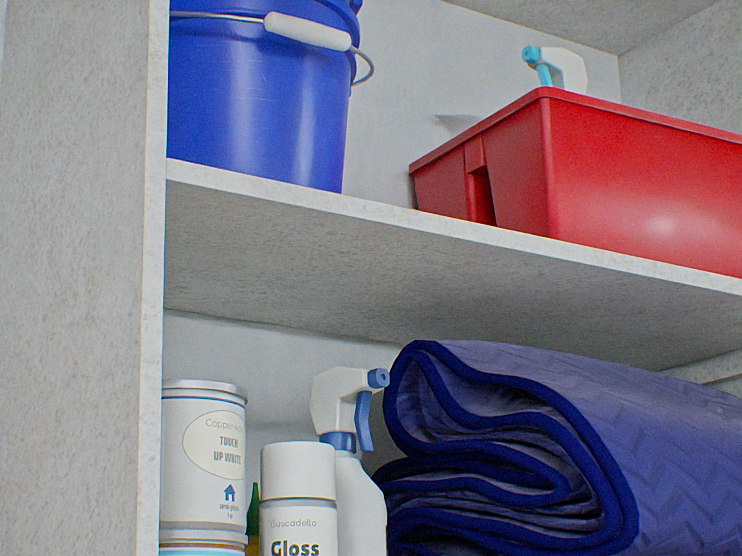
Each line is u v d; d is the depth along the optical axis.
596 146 1.571
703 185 1.647
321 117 1.353
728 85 1.873
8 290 1.390
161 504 1.135
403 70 1.822
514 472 1.327
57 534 1.198
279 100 1.321
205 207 1.235
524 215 1.561
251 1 1.330
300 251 1.358
